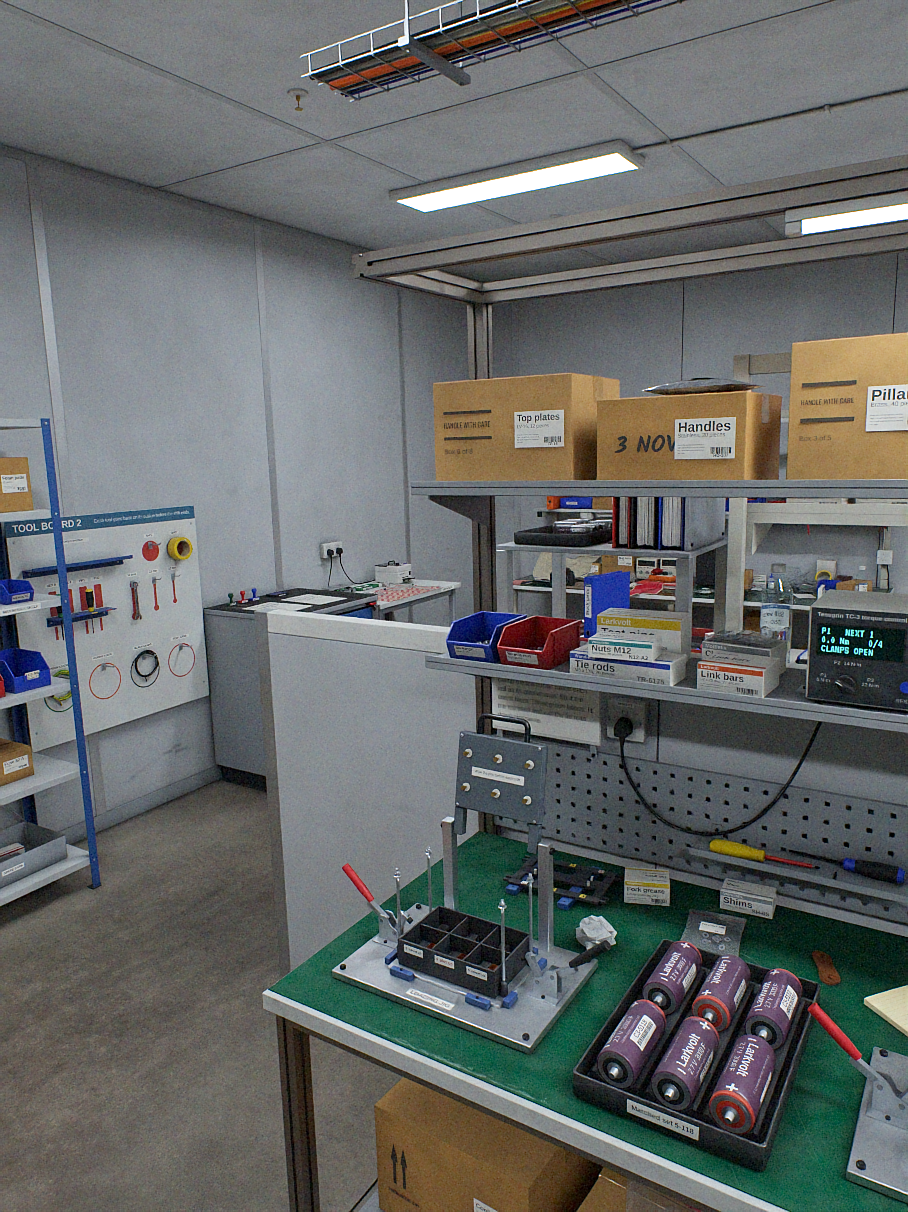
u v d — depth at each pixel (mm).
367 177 4017
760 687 1466
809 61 2910
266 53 2743
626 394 6219
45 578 3723
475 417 1649
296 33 2617
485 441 1646
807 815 1702
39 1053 2583
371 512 5694
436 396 1685
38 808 3833
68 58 2740
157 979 2932
